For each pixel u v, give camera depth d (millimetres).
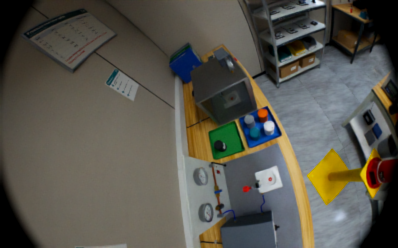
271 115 626
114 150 422
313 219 573
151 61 976
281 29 934
